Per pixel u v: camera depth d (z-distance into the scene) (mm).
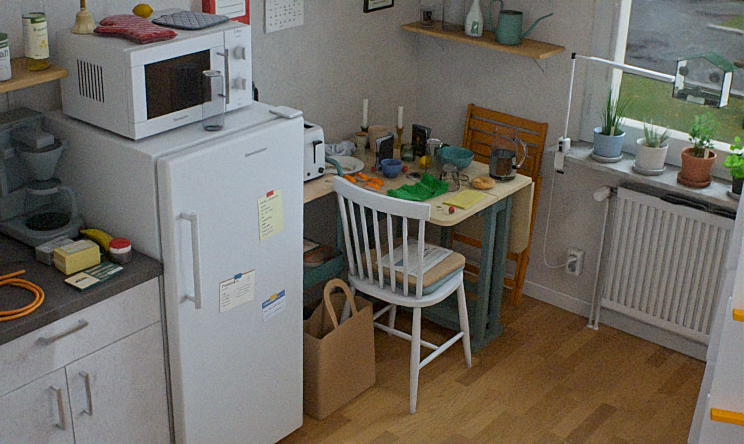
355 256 3929
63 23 2972
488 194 3719
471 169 3954
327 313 3761
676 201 3802
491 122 4374
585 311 4352
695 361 4039
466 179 3852
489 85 4321
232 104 2982
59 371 2599
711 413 2423
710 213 3724
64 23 2975
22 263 2727
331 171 3844
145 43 2705
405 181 3813
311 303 4396
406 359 3994
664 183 3719
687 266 3864
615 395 3796
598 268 4159
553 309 4416
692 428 2791
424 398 3744
